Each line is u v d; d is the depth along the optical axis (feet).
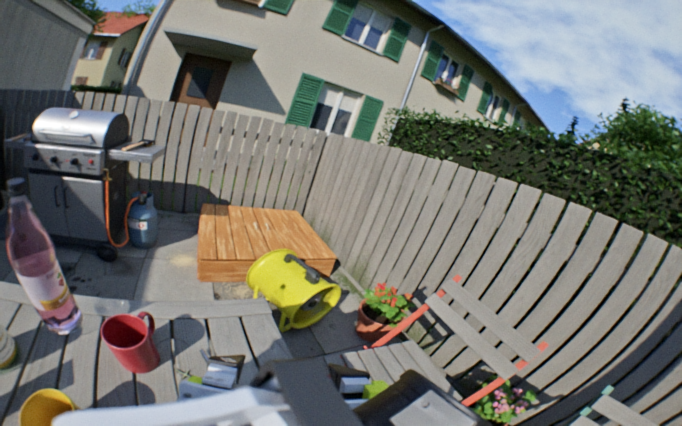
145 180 5.815
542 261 2.597
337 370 0.591
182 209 6.780
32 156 1.856
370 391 0.461
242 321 1.460
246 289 4.636
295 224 7.206
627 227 1.733
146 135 5.350
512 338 1.581
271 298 3.765
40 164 2.080
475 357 2.982
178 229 5.965
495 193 3.345
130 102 4.693
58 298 0.558
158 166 5.895
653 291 1.252
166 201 6.408
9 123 2.176
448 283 2.421
